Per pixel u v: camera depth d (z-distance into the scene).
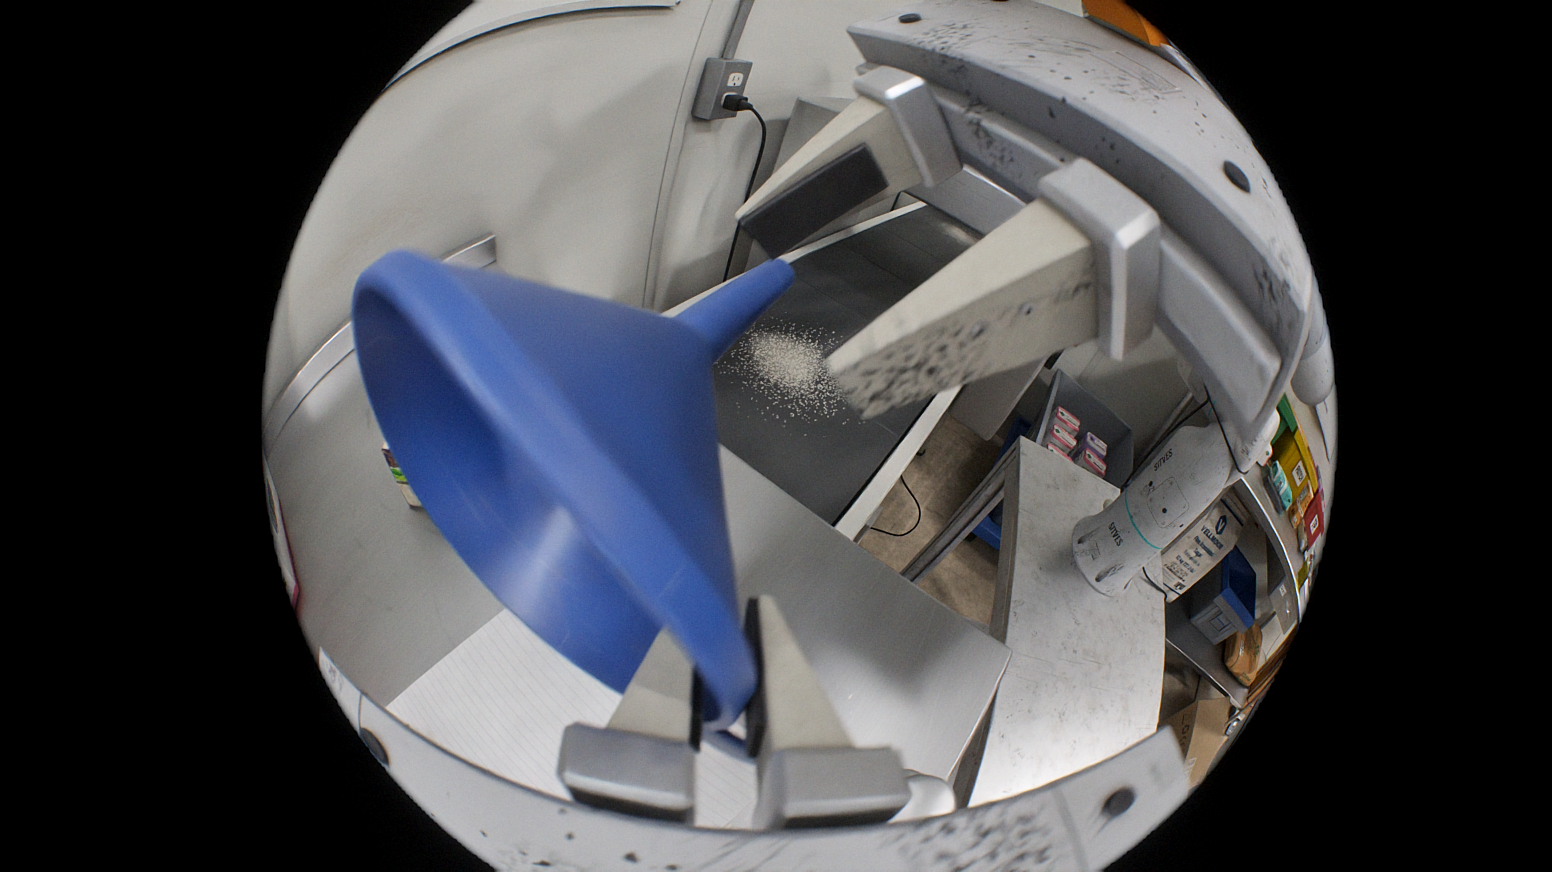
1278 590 0.745
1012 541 0.687
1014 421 1.868
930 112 0.091
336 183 0.192
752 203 0.100
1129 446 1.496
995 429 0.904
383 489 0.299
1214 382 0.061
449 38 0.186
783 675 0.075
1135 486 0.605
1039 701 0.501
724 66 0.604
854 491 0.582
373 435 0.324
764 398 0.642
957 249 1.191
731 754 0.095
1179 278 0.052
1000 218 0.694
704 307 0.130
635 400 0.062
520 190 0.520
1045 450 0.833
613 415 0.054
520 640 0.277
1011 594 0.610
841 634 0.355
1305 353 0.113
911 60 0.091
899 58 0.095
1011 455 0.841
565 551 0.126
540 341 0.050
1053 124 0.064
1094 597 0.636
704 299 0.135
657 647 0.076
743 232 1.080
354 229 0.289
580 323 0.064
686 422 0.077
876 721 0.312
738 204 0.990
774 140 0.926
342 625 0.196
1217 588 1.153
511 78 0.363
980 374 0.076
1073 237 0.056
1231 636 1.199
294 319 0.231
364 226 0.305
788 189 0.098
